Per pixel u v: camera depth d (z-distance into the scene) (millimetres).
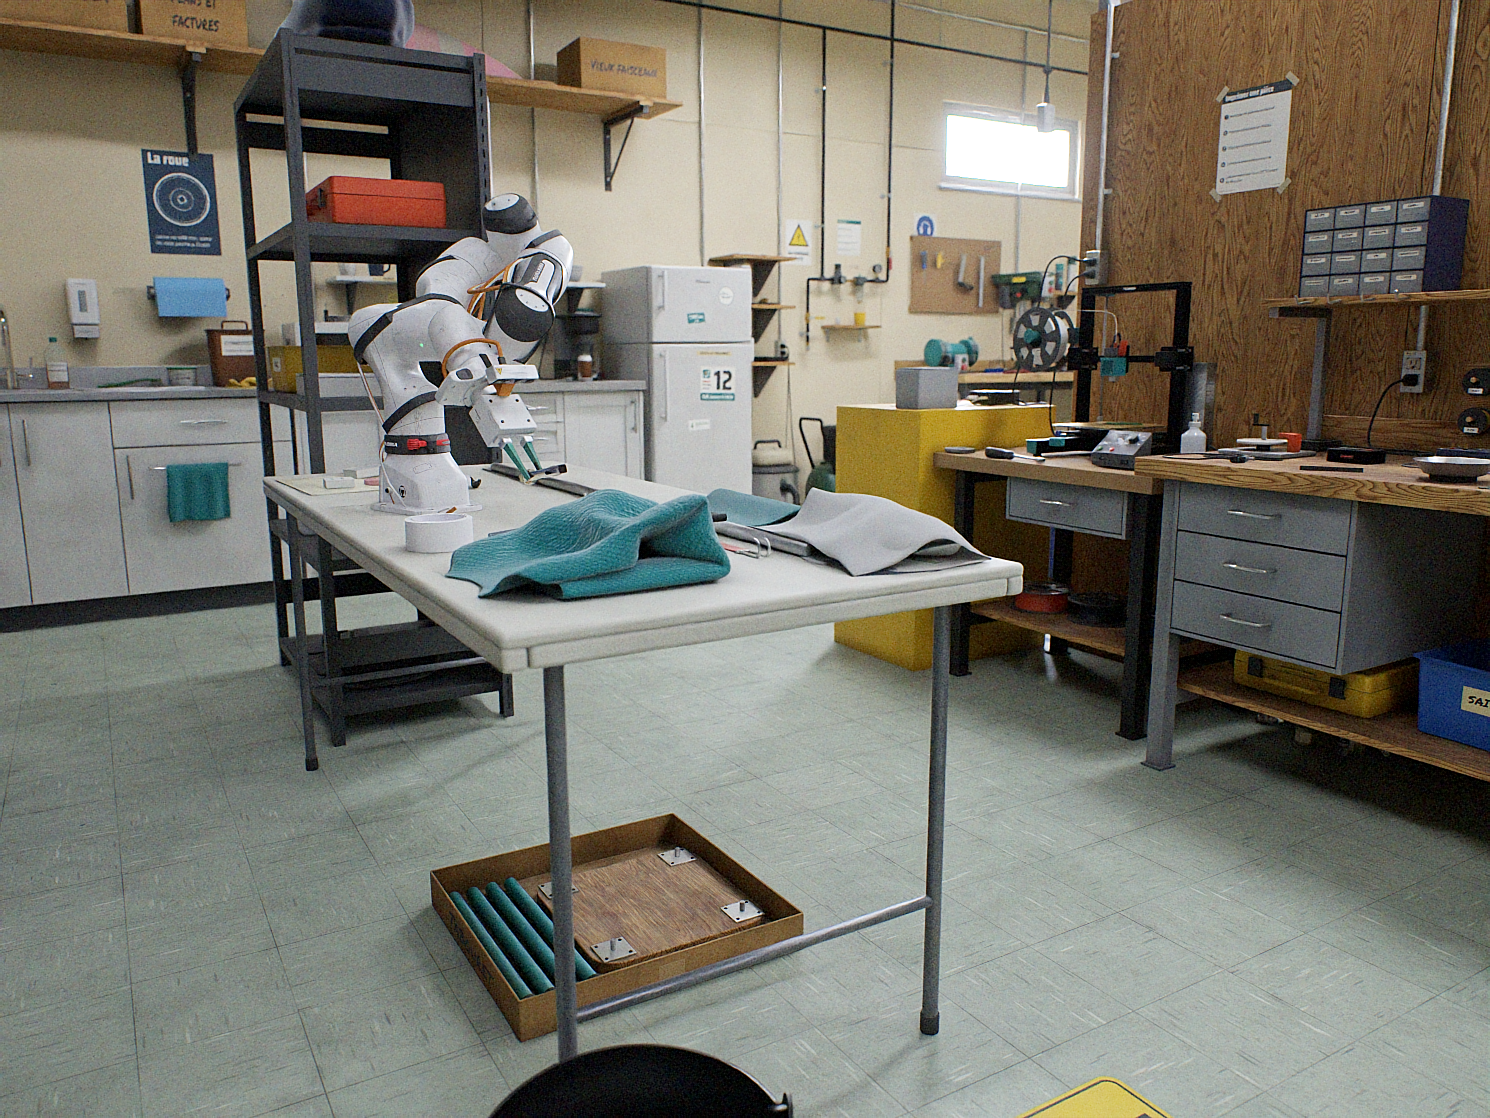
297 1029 1704
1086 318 3318
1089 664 3675
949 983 1821
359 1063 1621
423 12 5106
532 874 2186
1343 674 2295
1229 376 3222
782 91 6130
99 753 2891
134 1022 1722
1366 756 2828
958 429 3534
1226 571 2501
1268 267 3082
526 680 3525
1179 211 3311
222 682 3517
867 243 6583
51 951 1928
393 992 1802
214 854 2303
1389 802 2539
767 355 6351
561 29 5447
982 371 7147
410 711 3224
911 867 2233
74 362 4620
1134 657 2926
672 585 1382
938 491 3532
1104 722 3100
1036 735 2998
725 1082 1268
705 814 2495
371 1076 1592
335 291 5103
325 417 4619
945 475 3537
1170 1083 1568
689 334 5375
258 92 3234
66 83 4453
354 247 3375
